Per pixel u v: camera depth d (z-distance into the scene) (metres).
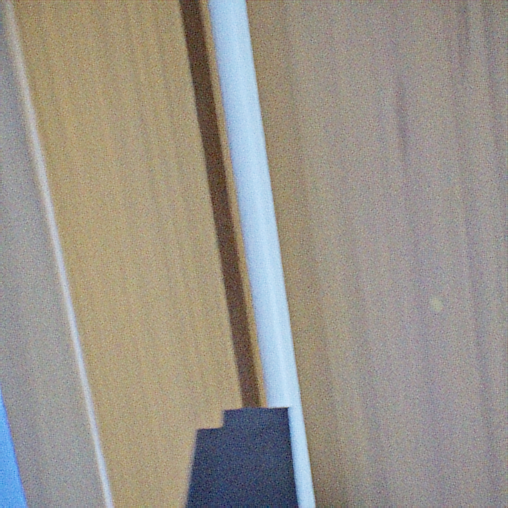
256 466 0.085
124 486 0.184
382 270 0.208
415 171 0.200
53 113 0.166
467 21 0.188
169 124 0.193
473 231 0.200
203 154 0.202
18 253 0.171
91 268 0.175
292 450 0.088
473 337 0.206
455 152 0.196
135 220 0.185
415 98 0.195
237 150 0.194
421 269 0.206
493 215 0.197
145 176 0.187
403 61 0.194
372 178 0.203
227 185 0.210
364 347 0.215
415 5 0.190
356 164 0.203
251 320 0.219
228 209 0.210
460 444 0.215
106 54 0.177
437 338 0.209
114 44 0.178
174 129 0.194
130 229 0.184
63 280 0.171
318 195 0.208
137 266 0.186
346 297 0.213
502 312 0.203
